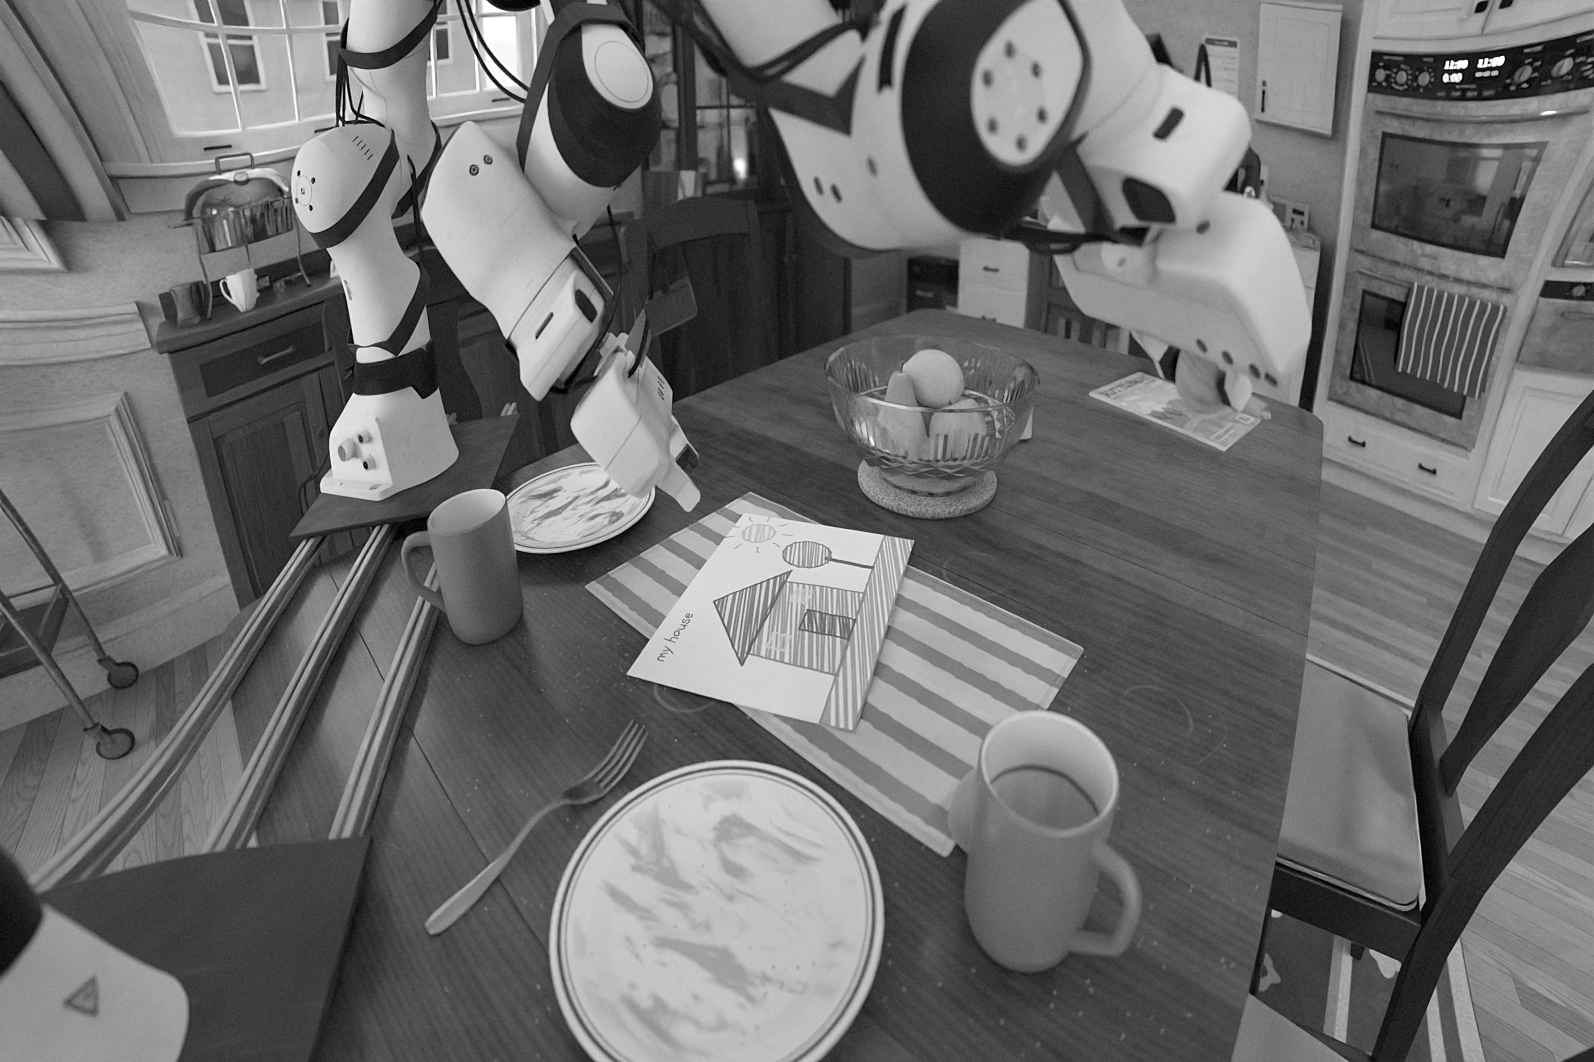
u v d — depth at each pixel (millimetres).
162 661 1822
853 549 761
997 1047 340
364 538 1984
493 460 908
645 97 497
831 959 372
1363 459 2734
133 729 1577
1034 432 1052
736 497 873
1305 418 1156
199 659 1850
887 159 290
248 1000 298
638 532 801
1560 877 1197
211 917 334
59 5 1418
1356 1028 993
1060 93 276
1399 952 723
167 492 1768
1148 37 326
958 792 457
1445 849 703
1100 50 301
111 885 347
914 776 502
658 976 367
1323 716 969
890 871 437
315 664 556
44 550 1532
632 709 560
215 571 1939
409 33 668
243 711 524
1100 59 303
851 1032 351
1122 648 620
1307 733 943
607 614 669
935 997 366
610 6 498
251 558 1683
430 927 381
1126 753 513
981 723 546
